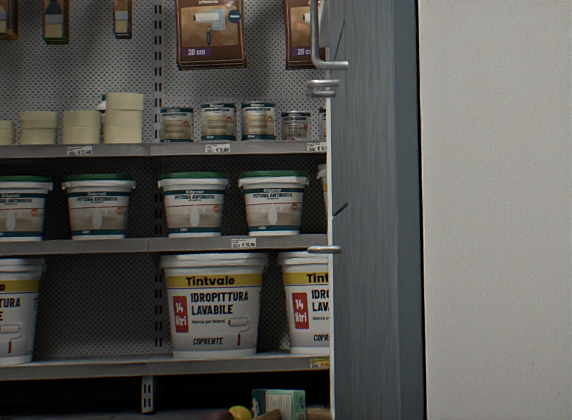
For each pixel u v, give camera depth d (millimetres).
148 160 5180
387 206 1234
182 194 4826
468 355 1148
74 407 4986
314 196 5237
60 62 5188
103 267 5127
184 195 4825
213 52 4999
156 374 4665
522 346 1153
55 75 5215
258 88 5257
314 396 5165
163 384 5106
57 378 4629
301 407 4195
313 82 2185
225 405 4916
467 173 1164
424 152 1161
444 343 1147
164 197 4892
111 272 5162
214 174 4849
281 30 5289
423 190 1158
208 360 4688
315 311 4798
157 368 4670
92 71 5197
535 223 1165
